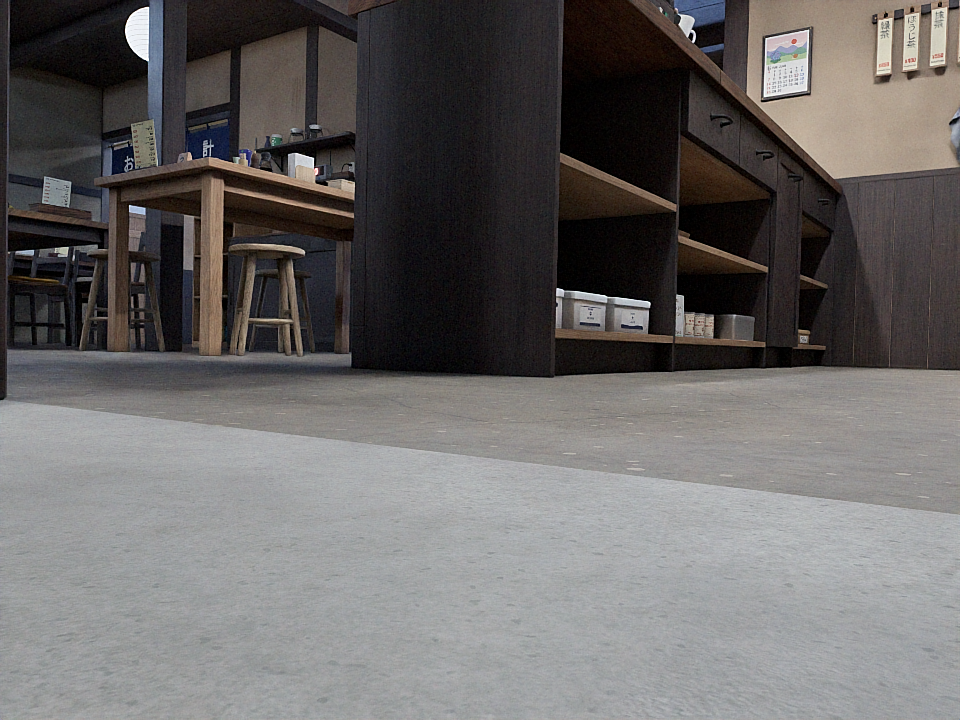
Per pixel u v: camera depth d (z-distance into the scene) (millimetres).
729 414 744
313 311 5310
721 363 2656
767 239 2936
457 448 452
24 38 6316
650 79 2192
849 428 630
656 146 2183
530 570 208
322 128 5847
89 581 190
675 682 140
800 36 3923
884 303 3726
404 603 179
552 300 1555
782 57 3973
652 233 2191
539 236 1567
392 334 1788
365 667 143
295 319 3150
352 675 140
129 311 3388
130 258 3423
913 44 3618
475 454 429
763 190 2856
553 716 126
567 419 653
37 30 6144
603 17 1836
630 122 2226
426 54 1727
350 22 4719
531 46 1575
